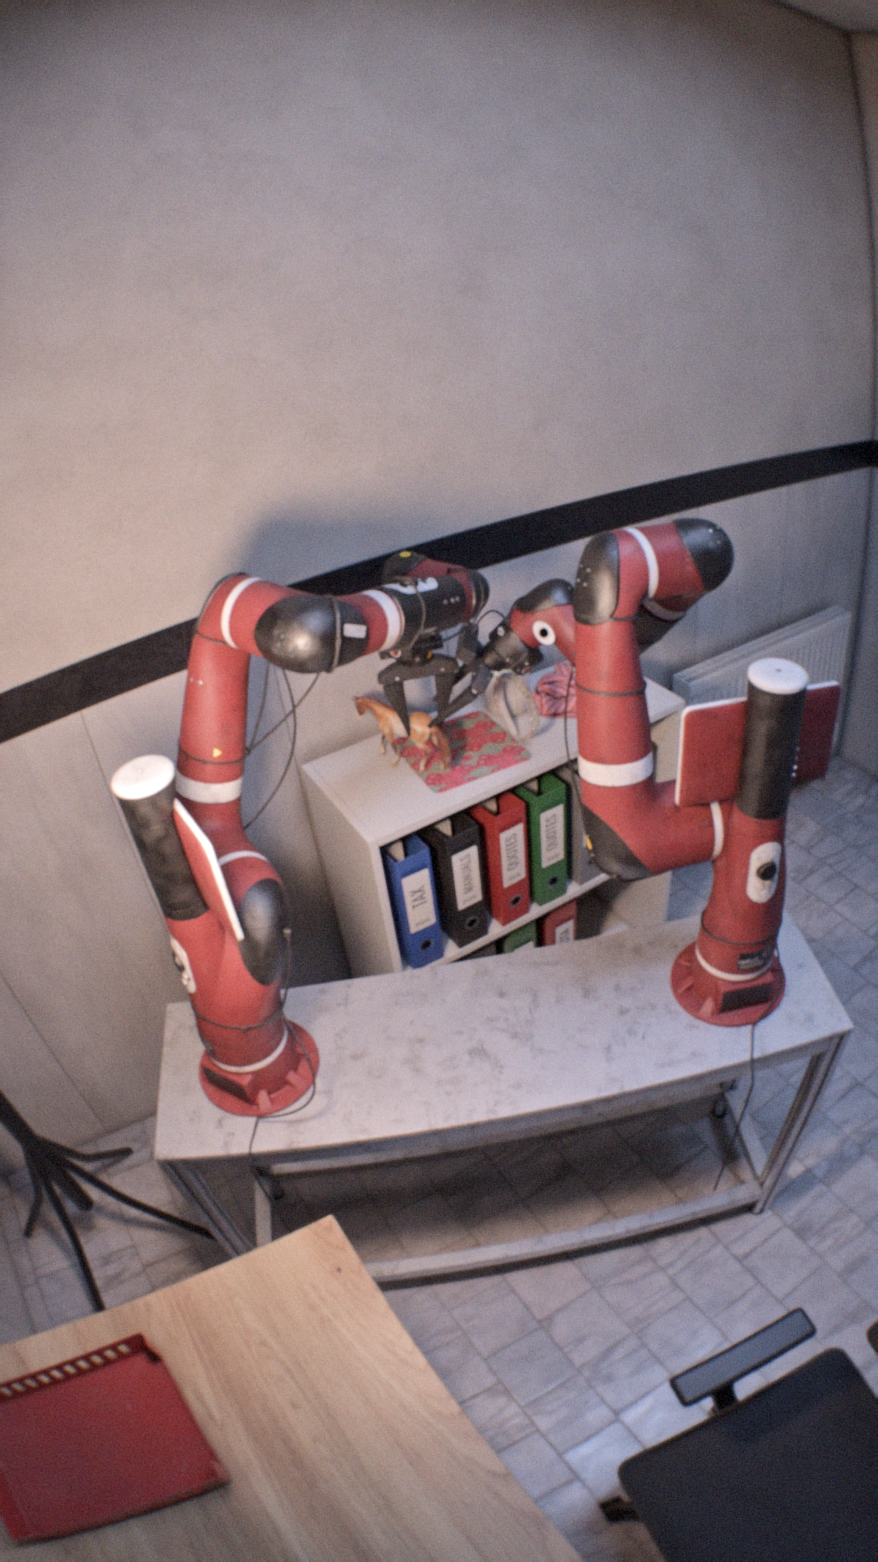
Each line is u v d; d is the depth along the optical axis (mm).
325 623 1069
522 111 1316
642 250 1625
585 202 1498
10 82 857
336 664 1096
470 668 1675
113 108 982
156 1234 1821
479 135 1313
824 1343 1380
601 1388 1410
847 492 2395
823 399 2147
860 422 2280
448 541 1770
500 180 1390
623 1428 1320
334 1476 791
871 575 2614
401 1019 1418
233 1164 1243
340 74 1123
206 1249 1786
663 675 2323
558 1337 1532
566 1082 1273
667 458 1961
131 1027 1949
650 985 1410
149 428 1342
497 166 1369
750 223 1715
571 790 1868
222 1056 1240
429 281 1449
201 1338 973
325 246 1316
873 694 2815
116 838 1697
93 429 1290
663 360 1809
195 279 1239
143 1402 877
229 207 1192
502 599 1917
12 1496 709
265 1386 910
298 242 1289
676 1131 1936
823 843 2713
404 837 1780
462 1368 1495
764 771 1087
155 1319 997
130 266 1169
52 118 940
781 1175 1575
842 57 1522
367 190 1288
